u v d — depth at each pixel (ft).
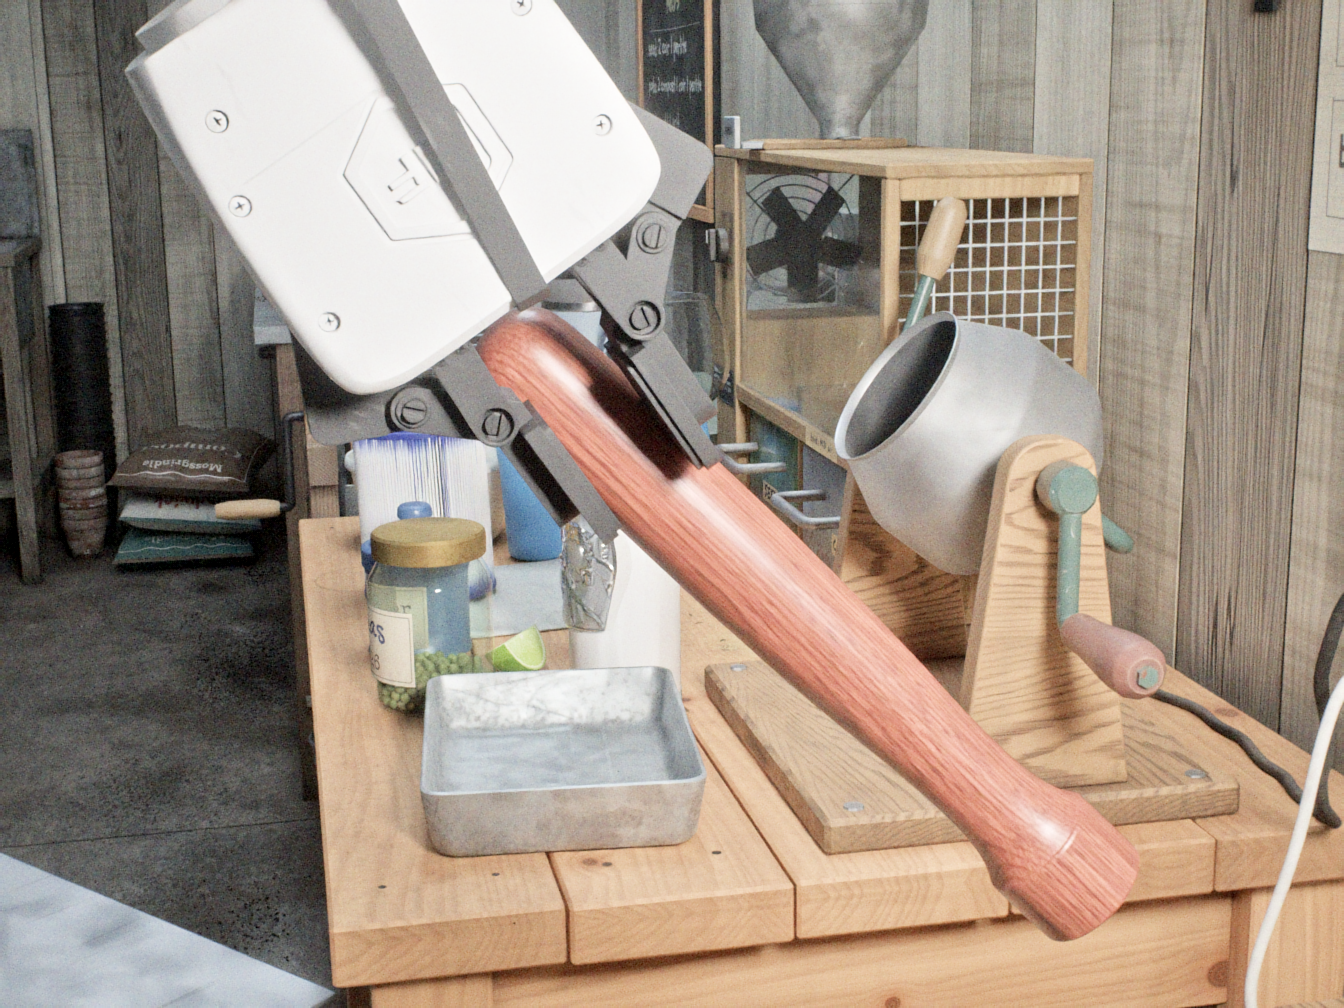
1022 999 3.358
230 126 1.416
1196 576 4.162
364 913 2.956
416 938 2.934
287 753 11.698
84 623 14.666
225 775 11.335
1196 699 3.927
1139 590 4.447
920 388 3.709
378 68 1.424
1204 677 4.153
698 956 3.203
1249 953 3.365
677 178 1.586
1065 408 3.358
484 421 1.586
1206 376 4.062
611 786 3.131
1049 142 4.805
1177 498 4.229
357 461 4.688
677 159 1.581
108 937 3.374
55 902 3.525
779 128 7.334
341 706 3.959
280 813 10.721
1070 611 3.081
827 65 5.014
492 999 3.073
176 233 17.432
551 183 1.486
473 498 4.693
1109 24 4.424
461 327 1.502
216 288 17.640
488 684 3.740
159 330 17.588
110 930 3.403
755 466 5.150
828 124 5.161
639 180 1.506
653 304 1.594
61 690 13.012
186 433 16.829
